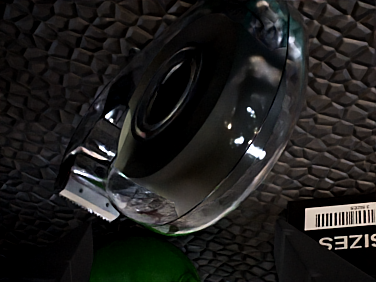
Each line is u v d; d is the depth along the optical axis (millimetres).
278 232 181
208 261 377
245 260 372
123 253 335
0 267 407
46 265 159
